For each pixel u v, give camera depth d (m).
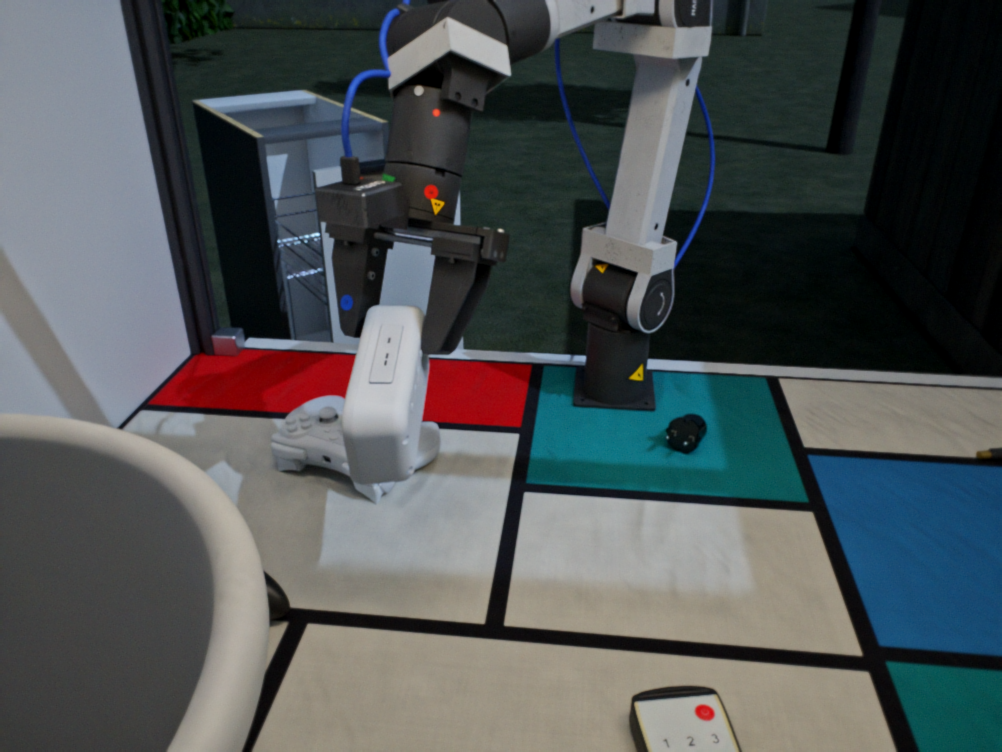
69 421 0.343
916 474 0.793
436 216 0.589
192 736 0.209
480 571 0.670
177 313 0.973
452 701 0.556
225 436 0.848
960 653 0.595
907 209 3.135
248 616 0.247
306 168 2.284
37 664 0.389
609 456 0.818
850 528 0.720
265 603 0.259
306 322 2.475
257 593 0.258
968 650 0.598
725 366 0.996
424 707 0.552
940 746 0.527
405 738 0.530
